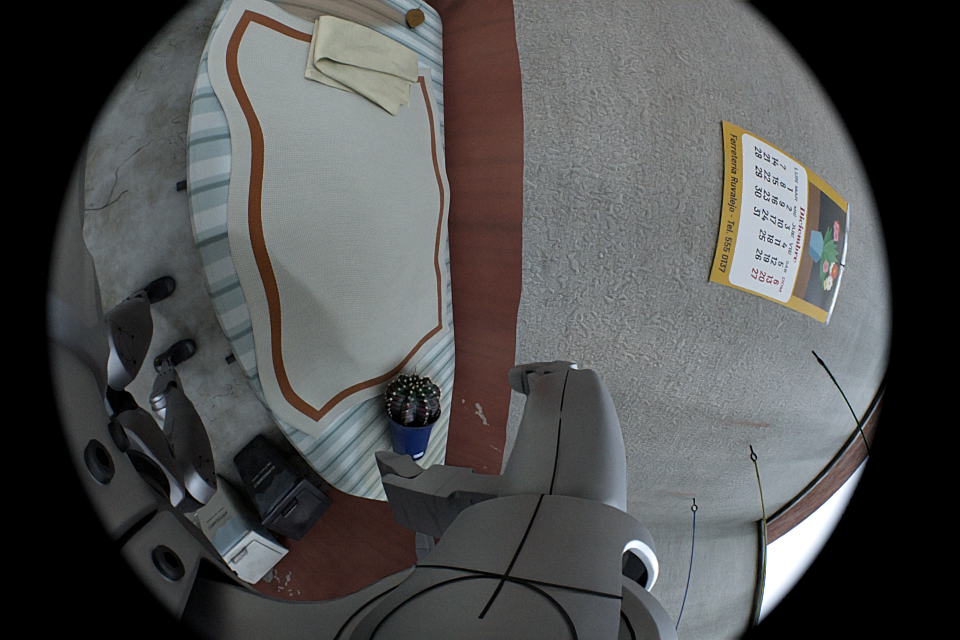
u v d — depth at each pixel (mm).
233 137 89
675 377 348
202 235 98
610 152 262
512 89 270
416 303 362
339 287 231
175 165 280
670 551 427
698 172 206
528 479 55
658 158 230
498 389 556
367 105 188
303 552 513
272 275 161
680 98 161
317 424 222
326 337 225
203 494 145
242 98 78
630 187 272
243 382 715
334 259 218
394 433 314
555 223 349
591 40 171
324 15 79
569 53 201
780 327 193
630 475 494
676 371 343
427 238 353
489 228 400
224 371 632
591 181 295
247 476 568
